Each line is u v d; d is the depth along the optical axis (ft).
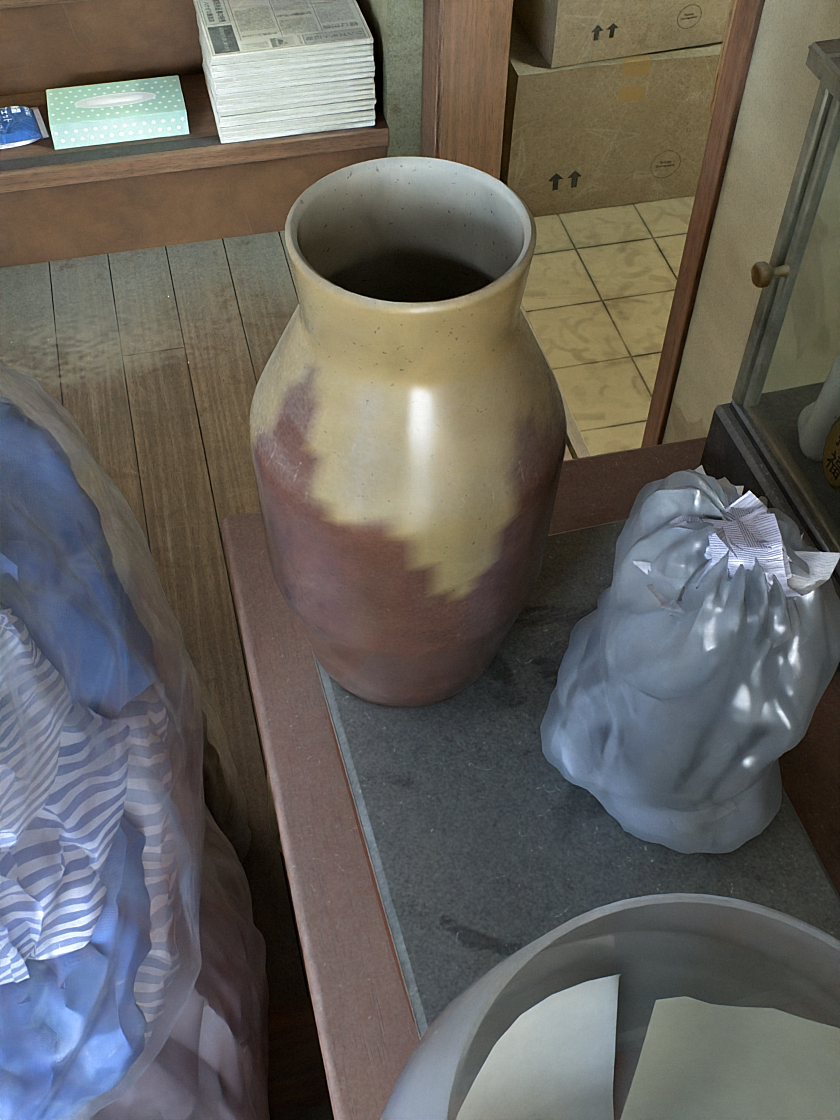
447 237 1.612
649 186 7.968
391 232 1.615
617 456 2.545
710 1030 1.225
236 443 6.671
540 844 1.844
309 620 1.794
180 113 7.207
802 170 1.975
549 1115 1.493
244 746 5.516
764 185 3.574
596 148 7.656
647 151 7.758
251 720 5.600
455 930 1.759
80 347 7.126
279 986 4.852
